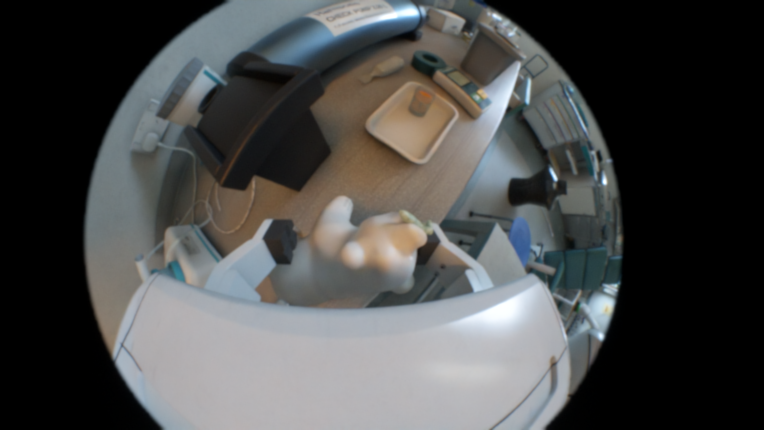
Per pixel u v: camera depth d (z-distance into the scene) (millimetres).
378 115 153
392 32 83
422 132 165
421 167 177
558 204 794
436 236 62
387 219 59
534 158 783
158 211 164
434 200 183
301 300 71
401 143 171
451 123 141
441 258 60
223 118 68
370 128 154
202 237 194
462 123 157
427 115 159
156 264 205
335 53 99
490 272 273
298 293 69
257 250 52
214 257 188
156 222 168
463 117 154
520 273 265
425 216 187
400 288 61
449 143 166
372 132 154
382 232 55
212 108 66
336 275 62
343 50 99
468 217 1017
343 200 98
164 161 127
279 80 59
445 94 148
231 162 61
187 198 210
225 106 66
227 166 61
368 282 57
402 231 51
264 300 225
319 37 63
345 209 95
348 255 51
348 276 61
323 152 164
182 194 210
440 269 63
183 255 134
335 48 89
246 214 199
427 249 63
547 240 922
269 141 73
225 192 200
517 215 953
